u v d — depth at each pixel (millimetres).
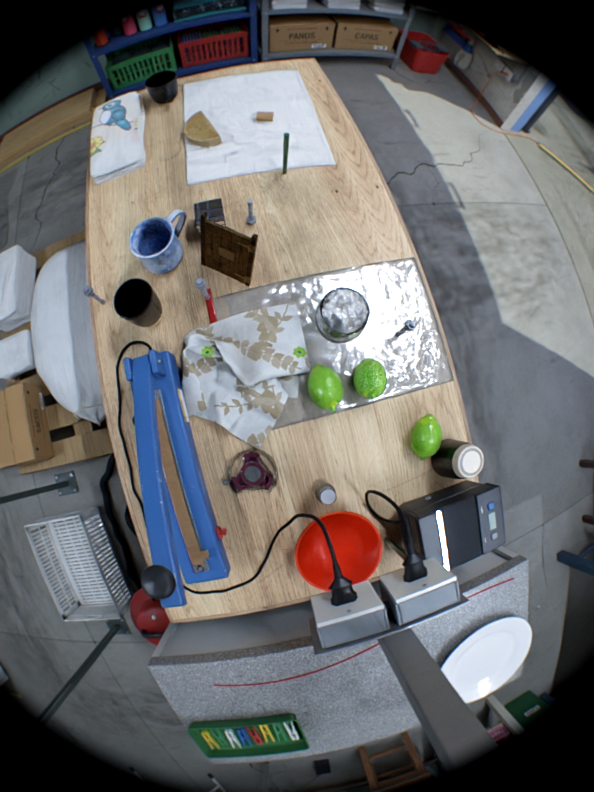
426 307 730
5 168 1562
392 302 728
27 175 1559
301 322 718
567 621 1460
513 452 1525
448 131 1663
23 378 1456
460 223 1604
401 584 436
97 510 1411
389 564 688
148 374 587
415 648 339
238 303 717
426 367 720
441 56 1480
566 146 1736
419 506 633
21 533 1413
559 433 1542
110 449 1340
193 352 667
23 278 1272
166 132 748
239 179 740
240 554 680
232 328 710
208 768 1315
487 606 587
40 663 1340
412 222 1592
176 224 726
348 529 678
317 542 676
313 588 679
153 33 1083
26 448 1170
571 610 1467
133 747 1307
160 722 1347
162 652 619
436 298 1565
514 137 1690
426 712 222
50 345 1152
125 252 718
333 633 391
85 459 1334
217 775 1309
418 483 702
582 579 1484
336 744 549
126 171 727
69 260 1190
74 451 1333
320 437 703
